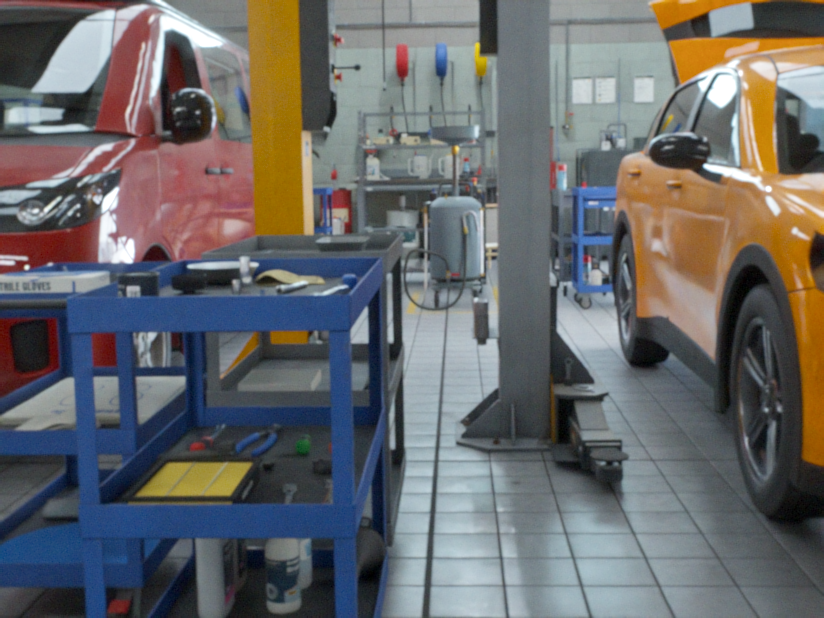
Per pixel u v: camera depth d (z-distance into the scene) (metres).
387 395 2.616
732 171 3.734
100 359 3.861
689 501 3.409
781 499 3.034
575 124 12.678
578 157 12.723
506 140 4.042
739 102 4.013
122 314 1.700
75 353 1.716
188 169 4.932
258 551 2.498
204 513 1.735
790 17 12.422
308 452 2.218
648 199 5.084
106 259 3.880
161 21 4.911
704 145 3.791
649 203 5.058
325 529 1.730
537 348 4.124
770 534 3.094
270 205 4.101
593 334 6.846
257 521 1.733
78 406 1.726
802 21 12.335
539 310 4.106
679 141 3.804
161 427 2.585
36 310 2.357
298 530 1.732
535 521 3.240
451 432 4.354
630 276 5.850
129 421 2.383
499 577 2.801
